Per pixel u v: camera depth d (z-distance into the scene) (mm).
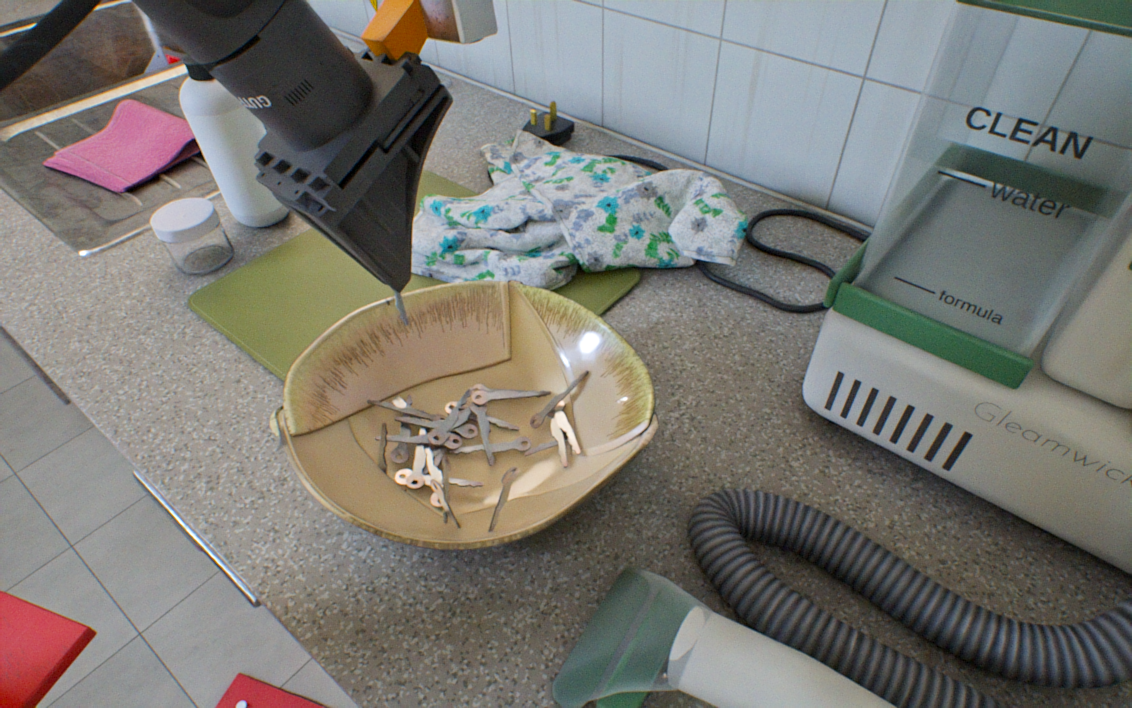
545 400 523
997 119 322
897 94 603
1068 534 419
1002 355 379
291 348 575
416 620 414
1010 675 369
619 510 466
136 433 518
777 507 430
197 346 584
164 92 942
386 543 451
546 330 531
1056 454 392
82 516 1513
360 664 397
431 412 513
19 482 1578
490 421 507
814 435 509
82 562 1435
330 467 433
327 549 448
